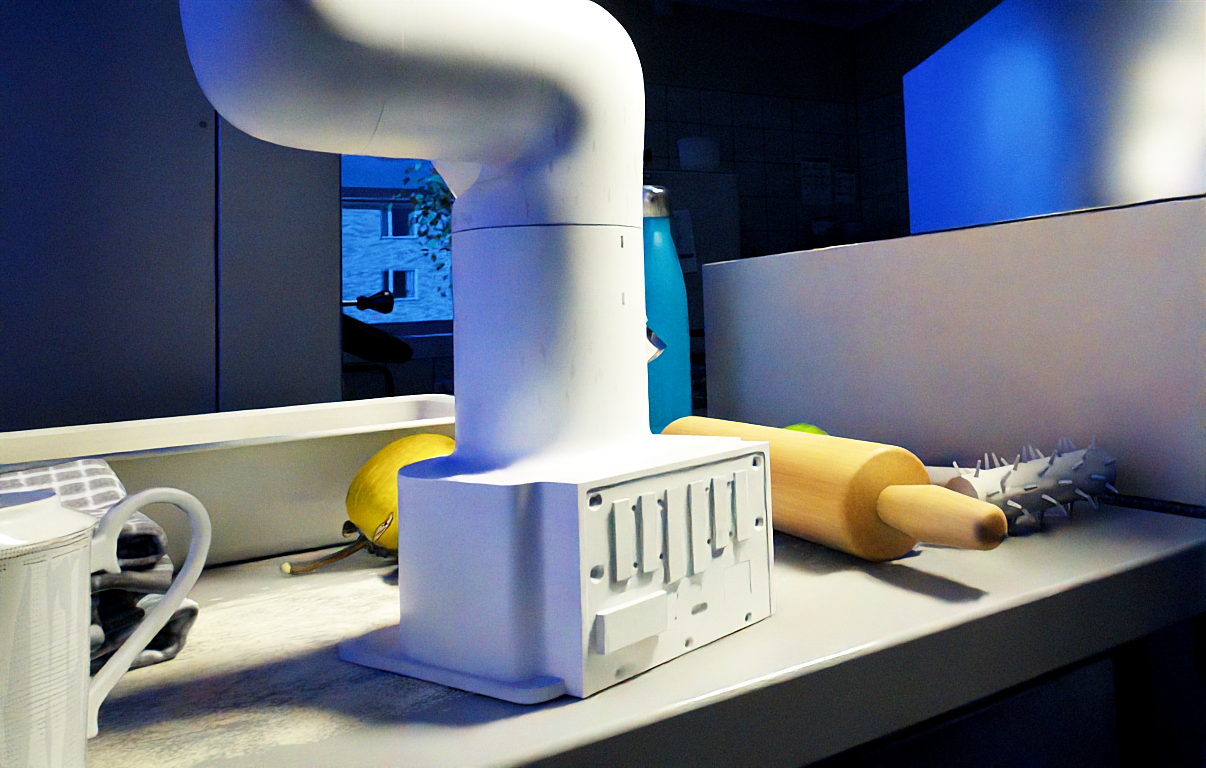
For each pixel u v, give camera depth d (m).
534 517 0.376
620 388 0.436
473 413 0.419
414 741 0.334
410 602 0.402
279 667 0.416
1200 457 0.626
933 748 0.436
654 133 5.548
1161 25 0.657
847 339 0.918
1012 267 0.754
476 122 0.412
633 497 0.389
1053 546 0.549
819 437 0.595
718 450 0.436
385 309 1.410
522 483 0.374
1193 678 0.570
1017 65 0.758
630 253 0.449
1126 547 0.539
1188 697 0.565
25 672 0.287
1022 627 0.458
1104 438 0.685
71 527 0.303
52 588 0.296
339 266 1.351
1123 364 0.673
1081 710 0.494
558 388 0.418
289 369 1.305
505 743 0.328
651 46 5.586
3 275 1.142
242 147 1.294
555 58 0.426
